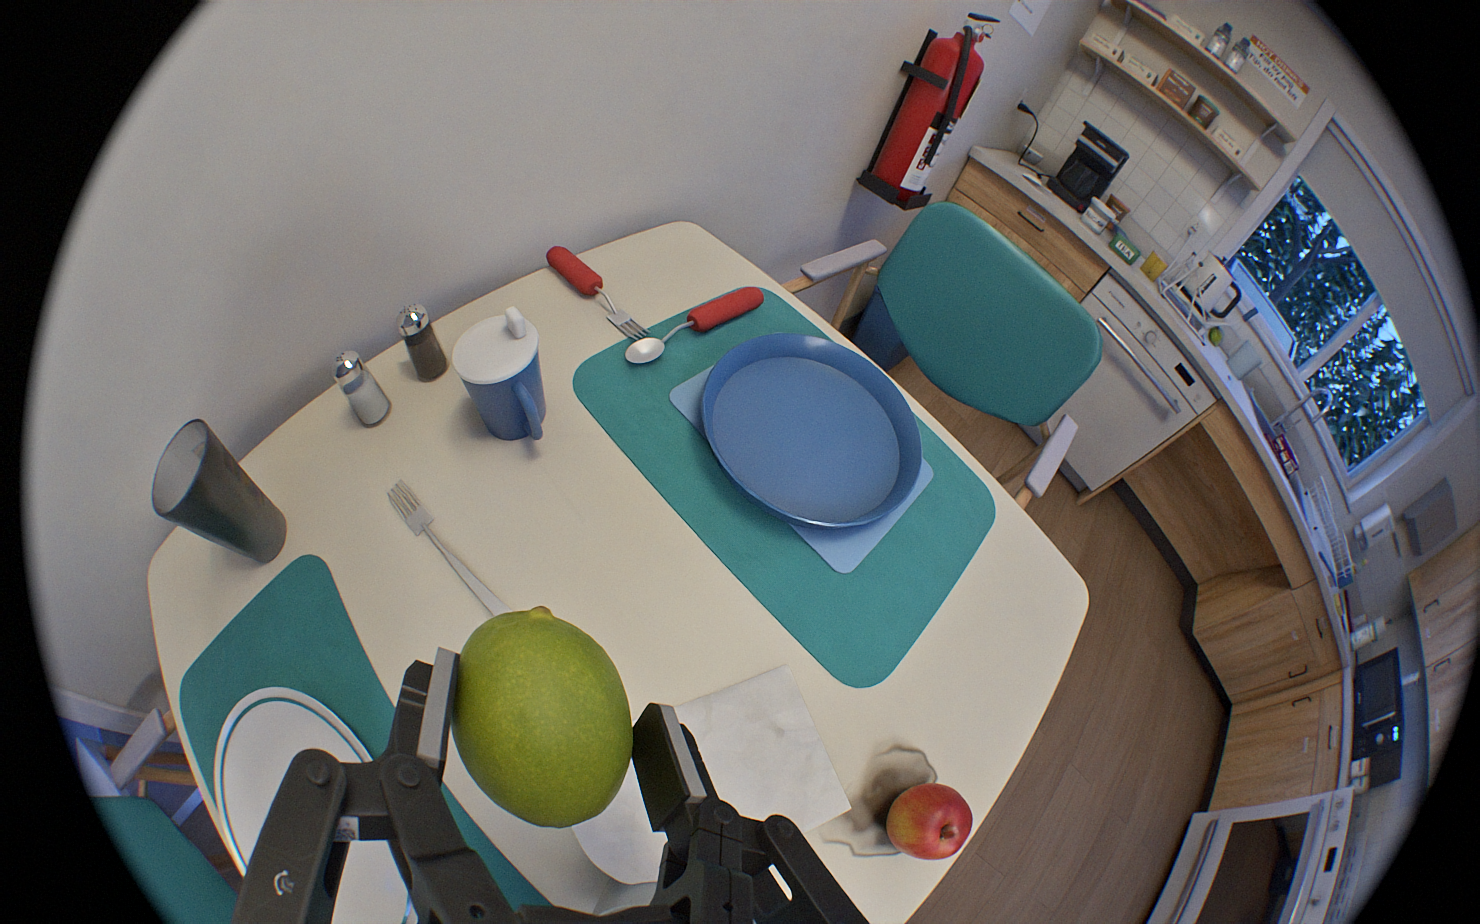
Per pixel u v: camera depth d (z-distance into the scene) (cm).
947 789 27.6
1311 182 44.1
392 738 6.3
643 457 40.3
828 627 36.9
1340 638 63.2
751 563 38.1
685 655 33.3
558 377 42.4
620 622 33.3
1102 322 113.3
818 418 46.2
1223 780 97.0
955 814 25.2
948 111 63.4
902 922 24.9
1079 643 130.5
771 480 41.4
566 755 9.2
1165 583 158.8
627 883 19.8
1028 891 83.5
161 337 12.8
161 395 15.2
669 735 11.6
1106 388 128.7
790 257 99.1
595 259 52.3
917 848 24.3
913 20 50.6
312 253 25.1
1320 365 79.6
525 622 11.1
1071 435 70.0
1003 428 170.8
